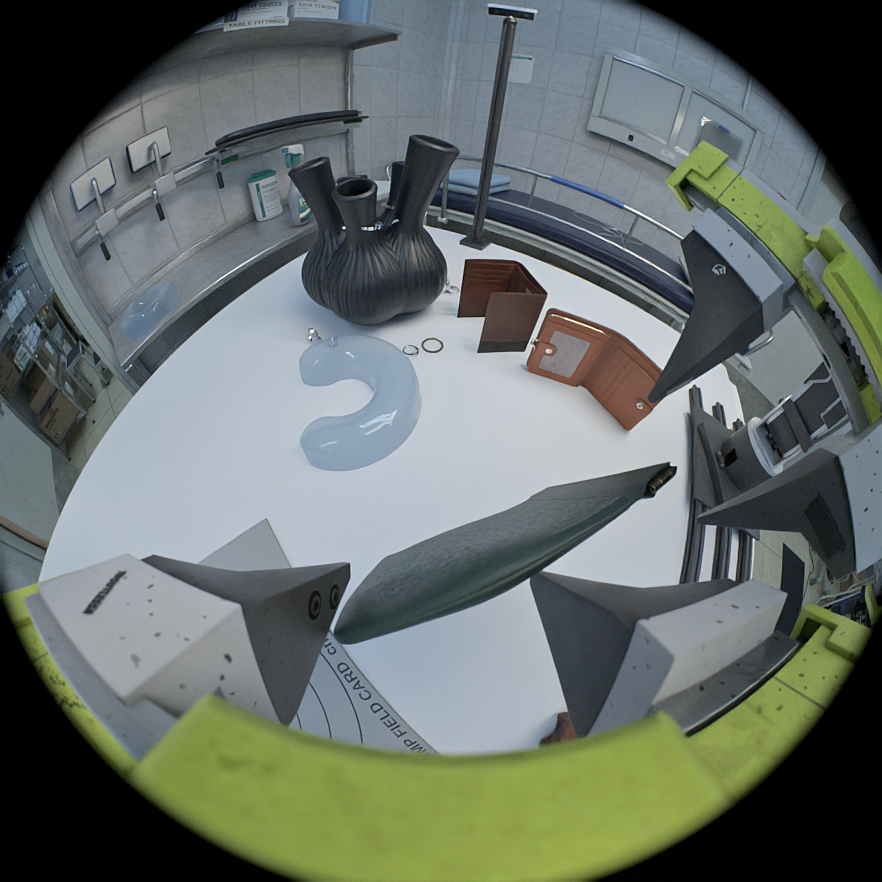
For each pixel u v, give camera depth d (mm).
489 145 397
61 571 140
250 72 261
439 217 1104
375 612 72
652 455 347
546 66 598
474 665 214
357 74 548
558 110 820
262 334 407
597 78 542
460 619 237
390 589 84
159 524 238
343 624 70
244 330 412
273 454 305
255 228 702
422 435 334
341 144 821
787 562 995
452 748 165
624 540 284
